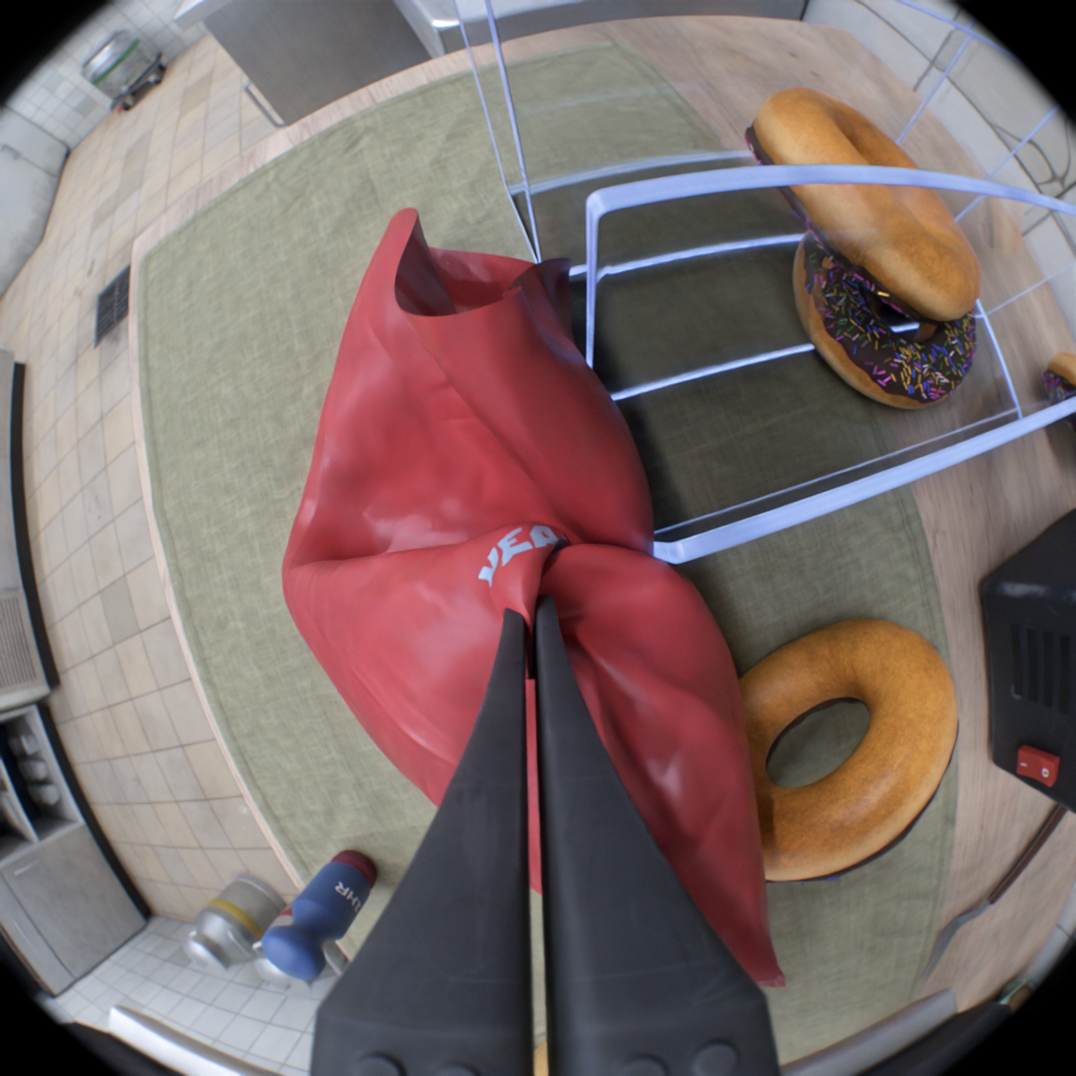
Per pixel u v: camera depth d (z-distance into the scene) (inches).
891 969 6.70
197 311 8.67
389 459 7.50
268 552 8.37
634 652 3.62
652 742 3.17
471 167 7.95
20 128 30.93
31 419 51.79
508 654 3.08
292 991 28.73
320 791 8.30
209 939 32.90
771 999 7.15
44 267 53.53
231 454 8.40
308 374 8.29
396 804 8.12
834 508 4.00
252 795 8.51
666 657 3.63
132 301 9.06
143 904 49.08
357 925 8.29
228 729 8.55
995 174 6.05
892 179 2.29
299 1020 28.71
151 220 48.47
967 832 6.69
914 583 7.05
